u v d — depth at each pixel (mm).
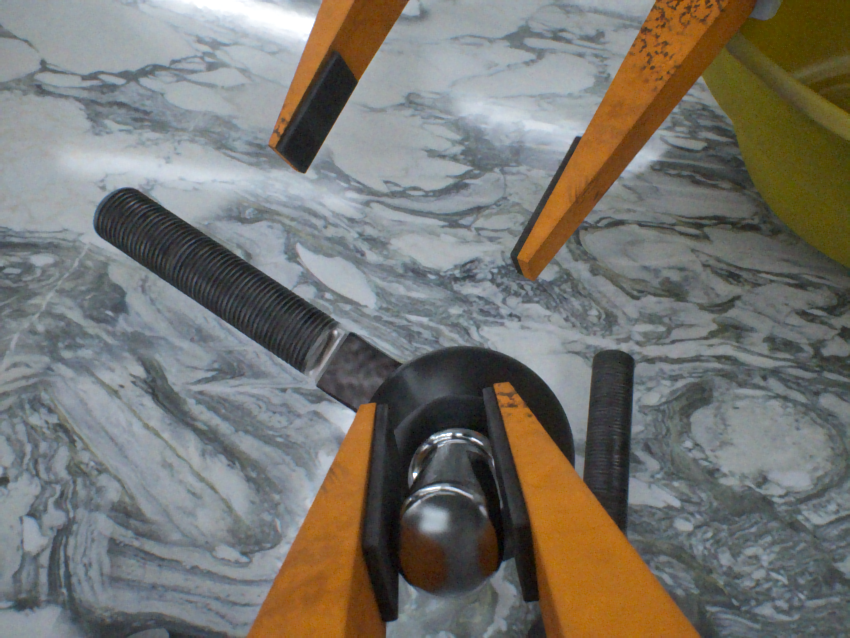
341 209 326
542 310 281
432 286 294
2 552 250
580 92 351
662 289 280
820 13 310
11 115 398
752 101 187
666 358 262
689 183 309
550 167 325
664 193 308
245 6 432
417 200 323
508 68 369
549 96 352
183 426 271
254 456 260
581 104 346
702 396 252
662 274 284
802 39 315
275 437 263
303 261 310
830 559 217
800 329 262
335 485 75
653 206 304
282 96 378
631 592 52
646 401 254
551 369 265
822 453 235
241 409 272
